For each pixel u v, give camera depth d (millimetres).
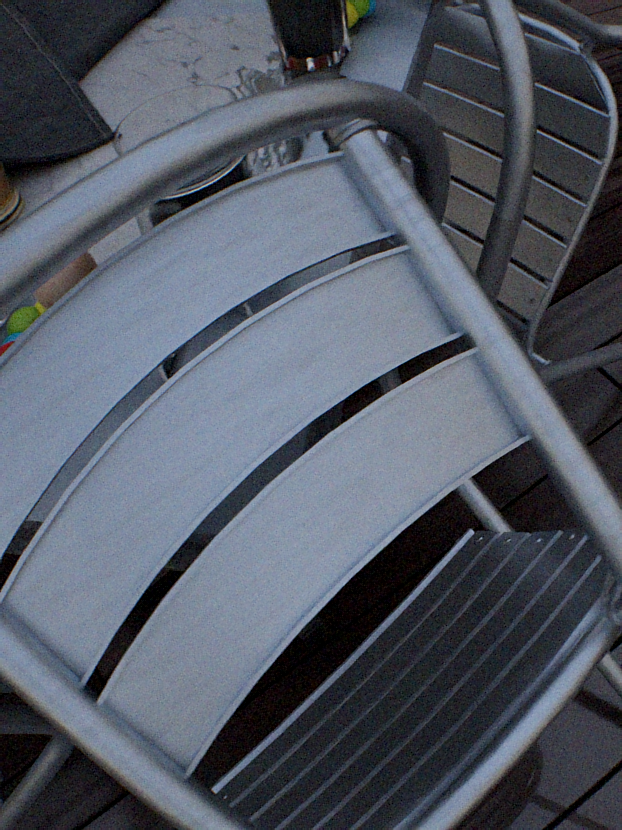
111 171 245
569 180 856
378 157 342
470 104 894
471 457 364
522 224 918
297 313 321
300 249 328
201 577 295
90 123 480
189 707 298
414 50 528
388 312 349
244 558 303
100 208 245
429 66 900
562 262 911
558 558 585
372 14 568
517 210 608
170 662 292
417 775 423
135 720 290
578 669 406
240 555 302
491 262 651
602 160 826
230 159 285
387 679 639
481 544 753
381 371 337
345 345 333
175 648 293
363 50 530
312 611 311
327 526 320
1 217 418
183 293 295
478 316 363
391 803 412
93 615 281
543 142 857
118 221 256
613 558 398
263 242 316
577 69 777
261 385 310
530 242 919
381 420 337
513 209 606
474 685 493
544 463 388
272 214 320
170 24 568
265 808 568
